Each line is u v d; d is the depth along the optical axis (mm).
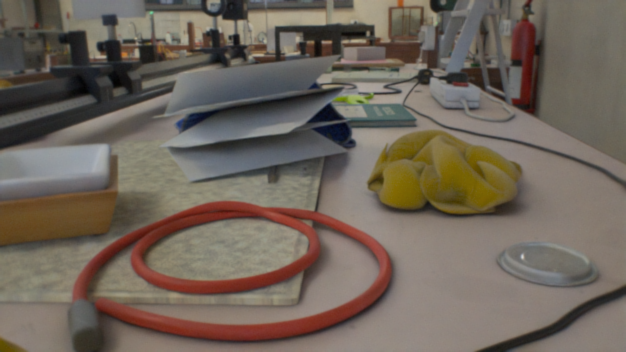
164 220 402
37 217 369
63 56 3784
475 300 303
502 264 343
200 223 414
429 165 507
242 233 397
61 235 383
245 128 568
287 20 7313
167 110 611
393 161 518
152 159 630
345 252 371
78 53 766
